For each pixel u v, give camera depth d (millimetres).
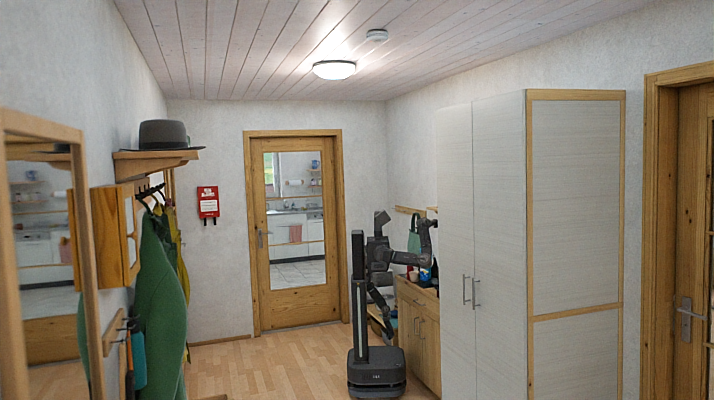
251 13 1973
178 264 2060
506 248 2201
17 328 650
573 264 2177
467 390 2624
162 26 2108
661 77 2013
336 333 4803
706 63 1830
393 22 2180
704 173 1987
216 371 4021
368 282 3746
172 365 1667
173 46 2464
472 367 2558
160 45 2434
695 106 2006
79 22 1222
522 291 2108
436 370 3310
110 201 1226
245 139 4605
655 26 2040
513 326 2187
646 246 2132
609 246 2237
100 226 1223
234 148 4592
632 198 2203
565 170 2126
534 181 2077
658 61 2037
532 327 2125
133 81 2189
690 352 2094
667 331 2153
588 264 2205
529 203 2073
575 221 2164
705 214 1998
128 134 1932
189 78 3375
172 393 1658
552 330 2165
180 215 4479
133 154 1558
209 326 4633
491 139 2261
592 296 2226
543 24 2309
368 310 4634
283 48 2596
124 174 1580
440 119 2727
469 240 2507
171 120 1700
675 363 2165
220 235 4607
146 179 2274
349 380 3455
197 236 4540
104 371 1248
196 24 2097
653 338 2134
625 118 2212
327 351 4357
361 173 5019
